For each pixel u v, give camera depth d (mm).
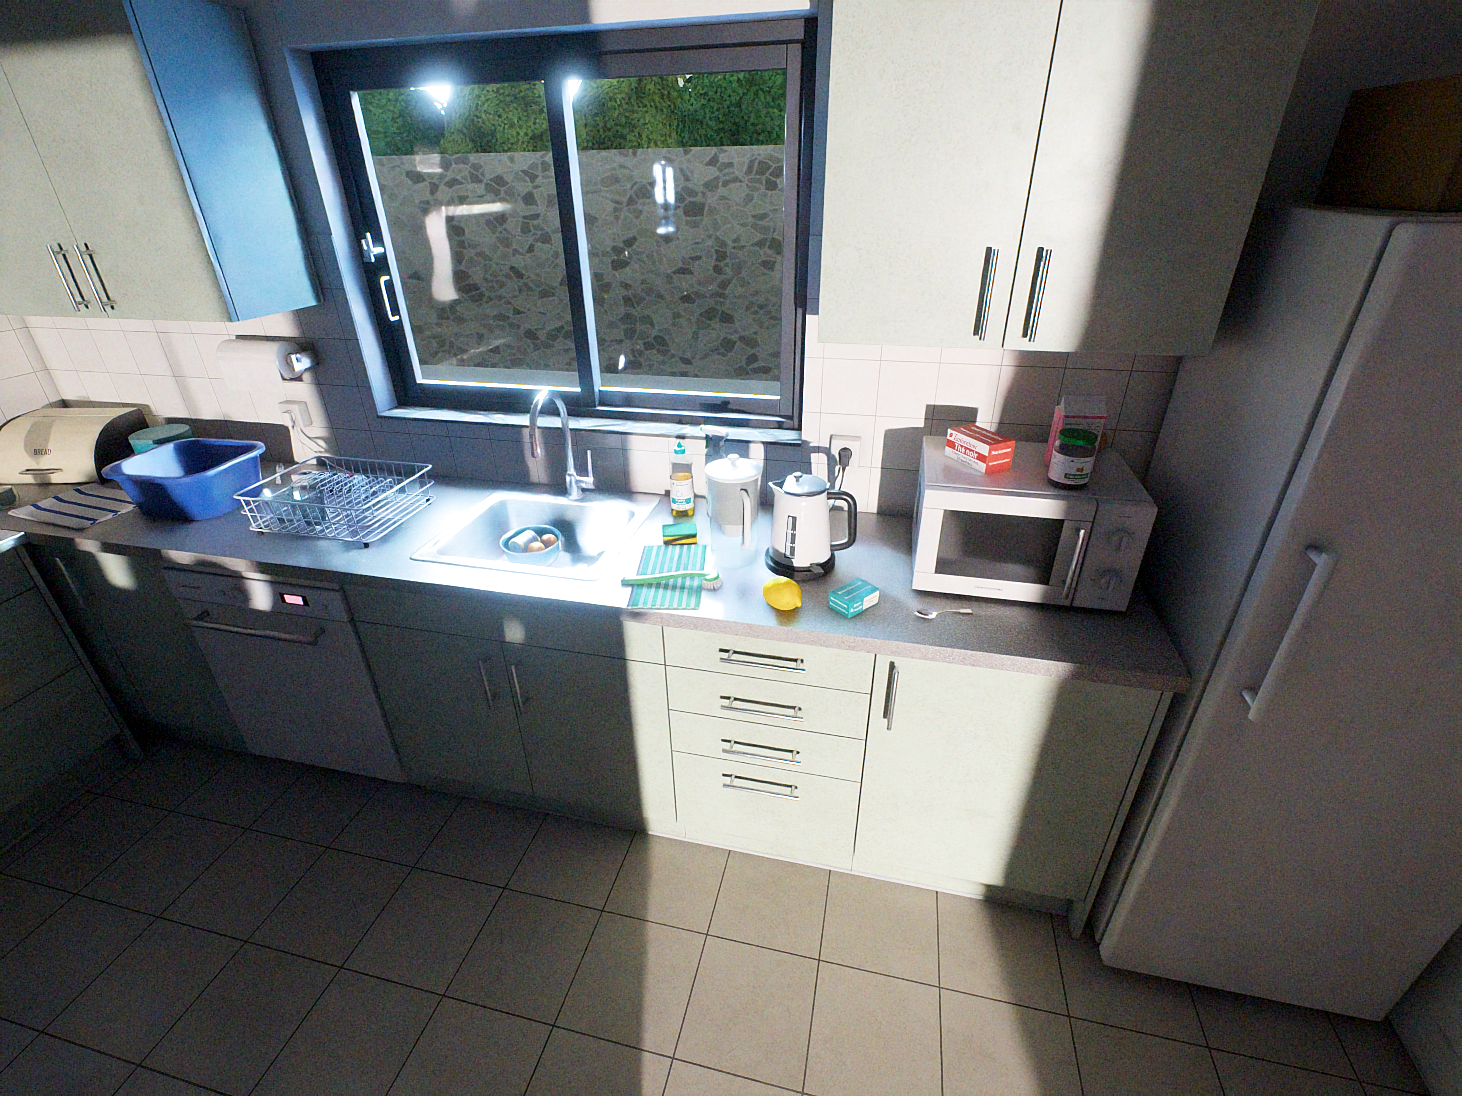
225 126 1733
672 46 1653
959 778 1632
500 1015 1654
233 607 1949
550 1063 1562
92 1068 1564
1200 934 1568
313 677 2013
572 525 2110
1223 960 1589
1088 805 1579
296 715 2123
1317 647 1189
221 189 1739
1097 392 1701
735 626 1526
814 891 1929
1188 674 1336
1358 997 1545
